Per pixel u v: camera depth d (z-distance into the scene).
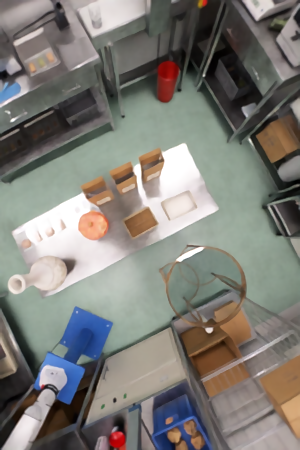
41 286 0.756
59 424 1.419
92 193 0.865
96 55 1.040
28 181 1.823
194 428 0.910
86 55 1.039
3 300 1.767
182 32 1.618
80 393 1.520
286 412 0.732
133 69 1.769
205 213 0.937
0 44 0.976
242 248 1.769
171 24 1.502
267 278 1.752
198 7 1.125
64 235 0.938
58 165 1.828
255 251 1.766
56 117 1.644
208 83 1.648
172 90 1.700
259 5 0.995
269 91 1.160
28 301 1.764
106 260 0.930
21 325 1.753
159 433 0.827
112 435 0.951
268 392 0.828
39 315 1.756
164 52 1.742
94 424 0.975
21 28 1.055
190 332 1.522
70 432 0.955
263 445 0.880
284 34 0.969
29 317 1.756
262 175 1.802
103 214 0.942
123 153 1.826
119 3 1.054
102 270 1.772
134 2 1.053
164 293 1.756
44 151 1.631
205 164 1.813
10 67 0.983
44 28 1.053
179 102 1.848
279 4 0.983
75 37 1.048
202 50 1.665
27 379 1.533
